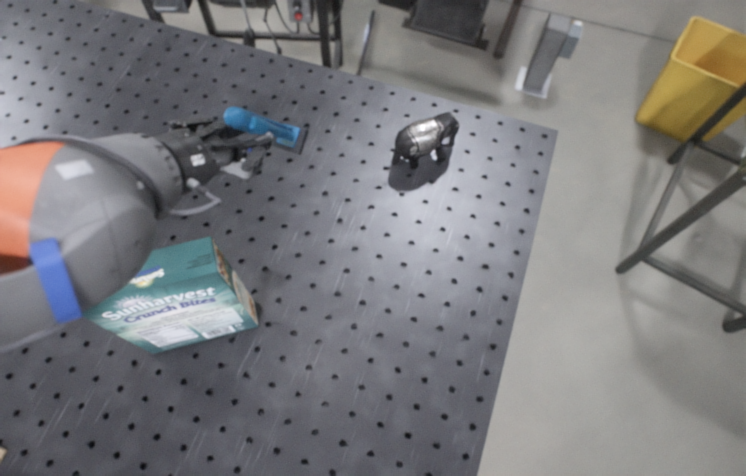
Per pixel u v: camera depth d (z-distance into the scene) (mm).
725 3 2465
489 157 1113
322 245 1024
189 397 904
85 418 890
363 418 888
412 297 979
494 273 998
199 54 1235
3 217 412
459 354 933
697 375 1740
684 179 2061
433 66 2312
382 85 1192
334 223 1045
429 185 1080
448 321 959
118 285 468
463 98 2236
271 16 2448
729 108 1757
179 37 1259
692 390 1720
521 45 2362
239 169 619
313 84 1194
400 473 851
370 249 1020
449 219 1047
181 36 1260
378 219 1048
